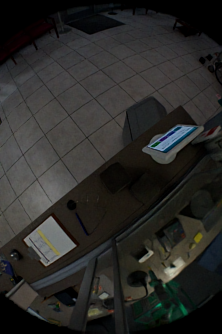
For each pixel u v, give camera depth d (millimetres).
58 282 698
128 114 1244
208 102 2001
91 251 724
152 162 799
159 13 2546
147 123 1105
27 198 1787
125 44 2167
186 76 2069
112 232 750
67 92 1992
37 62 2116
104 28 2267
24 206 1772
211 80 2088
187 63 2128
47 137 1896
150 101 1067
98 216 761
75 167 1844
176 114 840
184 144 552
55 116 1938
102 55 2109
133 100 1971
